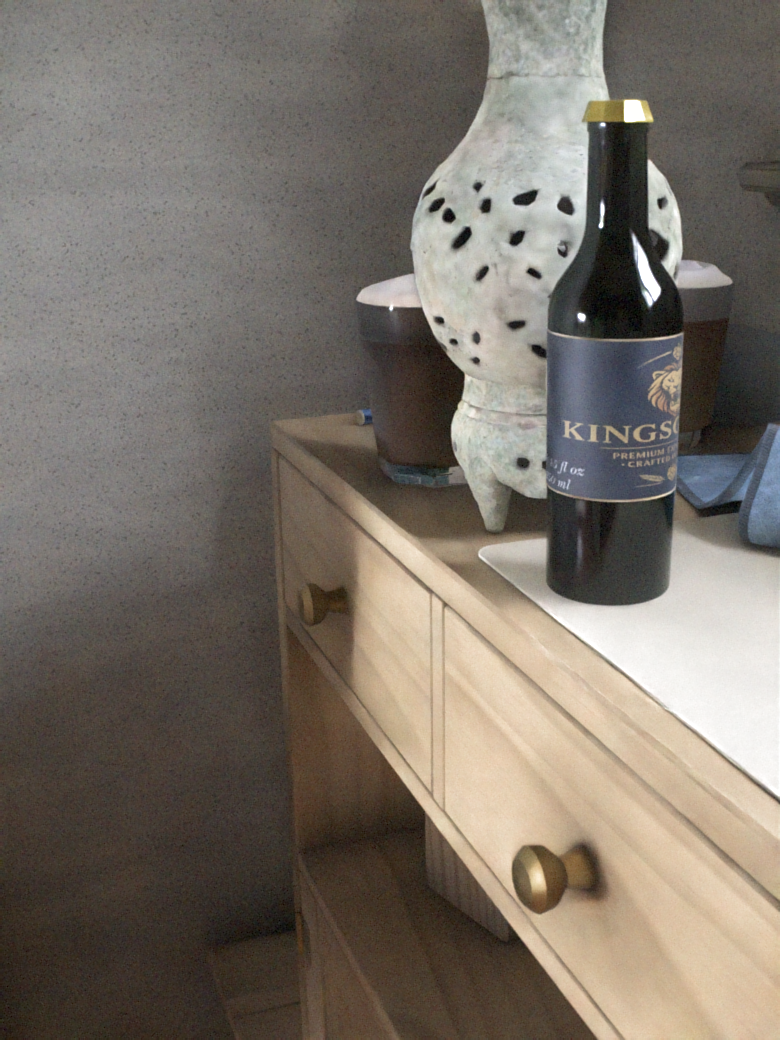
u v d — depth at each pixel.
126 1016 1.208
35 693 1.088
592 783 0.435
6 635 1.065
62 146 0.975
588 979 0.453
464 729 0.552
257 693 1.161
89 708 1.109
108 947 1.180
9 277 0.988
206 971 1.225
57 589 1.070
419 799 0.625
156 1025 1.222
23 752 1.098
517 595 0.516
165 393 1.058
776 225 0.901
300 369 1.093
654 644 0.460
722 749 0.379
